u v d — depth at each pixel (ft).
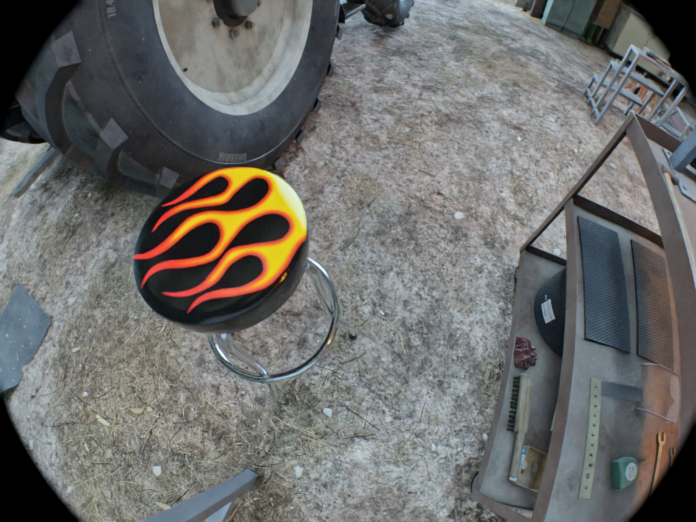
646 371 1.924
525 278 3.636
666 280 2.364
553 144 5.837
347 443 3.047
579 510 1.437
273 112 3.992
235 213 1.583
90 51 1.341
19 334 3.362
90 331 3.530
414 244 4.379
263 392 3.308
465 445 3.016
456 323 3.775
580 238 2.612
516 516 1.611
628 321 2.149
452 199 4.845
